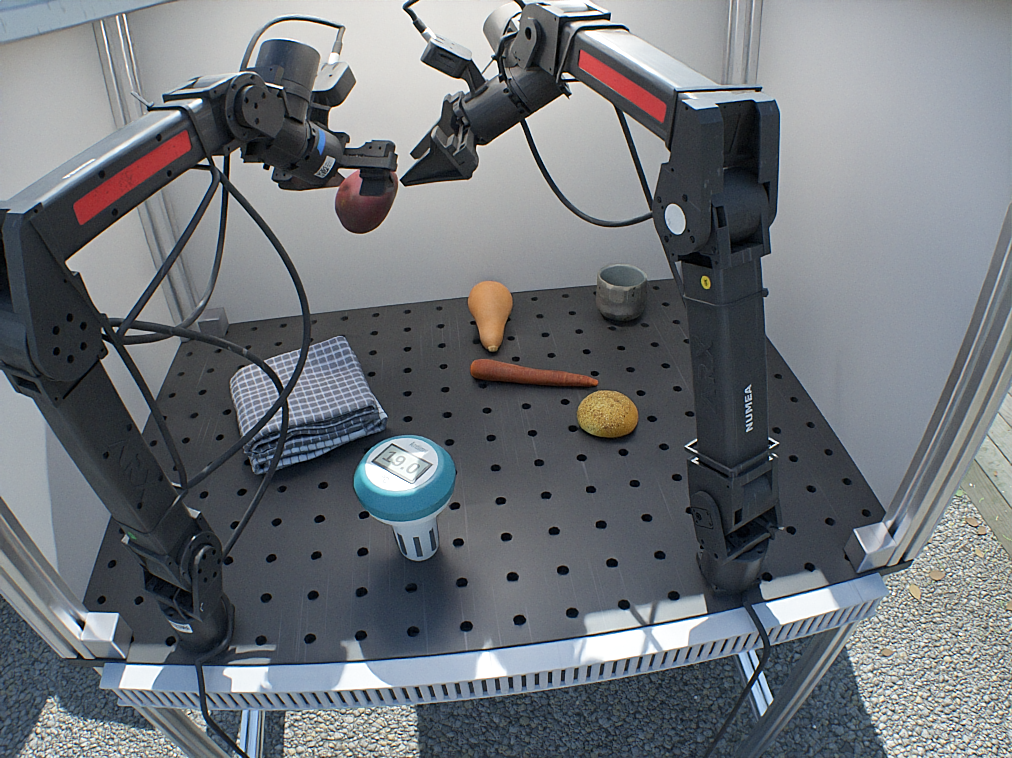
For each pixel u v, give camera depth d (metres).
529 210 1.002
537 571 0.652
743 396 0.526
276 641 0.586
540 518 0.708
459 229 1.006
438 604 0.623
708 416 0.549
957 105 0.483
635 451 0.785
